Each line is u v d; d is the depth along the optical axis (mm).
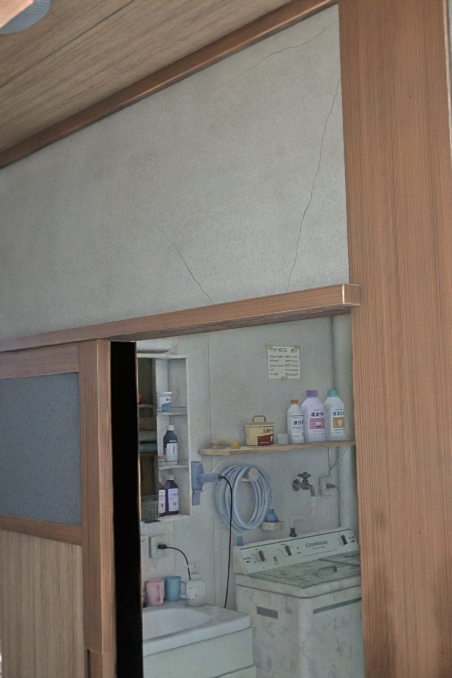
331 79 1739
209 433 3646
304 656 3255
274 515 3784
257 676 3436
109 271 2339
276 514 3872
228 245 1967
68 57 2055
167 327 2028
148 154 2215
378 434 1608
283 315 1801
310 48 1786
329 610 3335
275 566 3630
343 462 4148
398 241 1584
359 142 1662
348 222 1678
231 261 1957
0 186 2851
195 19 1872
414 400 1548
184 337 3595
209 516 3612
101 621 2228
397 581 1566
